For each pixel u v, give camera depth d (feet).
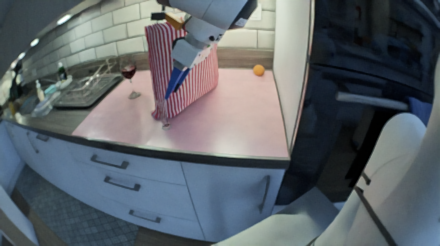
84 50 3.231
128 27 2.906
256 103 2.252
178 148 1.679
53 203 3.675
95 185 2.636
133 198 2.549
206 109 2.173
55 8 1.442
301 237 1.295
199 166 1.829
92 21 2.794
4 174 2.589
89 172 2.400
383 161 0.429
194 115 2.080
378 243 0.213
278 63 2.497
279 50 2.379
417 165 0.215
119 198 2.687
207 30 1.185
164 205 2.473
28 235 1.758
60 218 3.340
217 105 2.234
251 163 1.605
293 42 1.516
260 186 1.904
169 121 2.008
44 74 3.688
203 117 2.043
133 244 3.359
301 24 1.197
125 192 2.485
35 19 1.447
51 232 2.791
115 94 2.628
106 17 2.763
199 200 2.222
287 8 1.645
